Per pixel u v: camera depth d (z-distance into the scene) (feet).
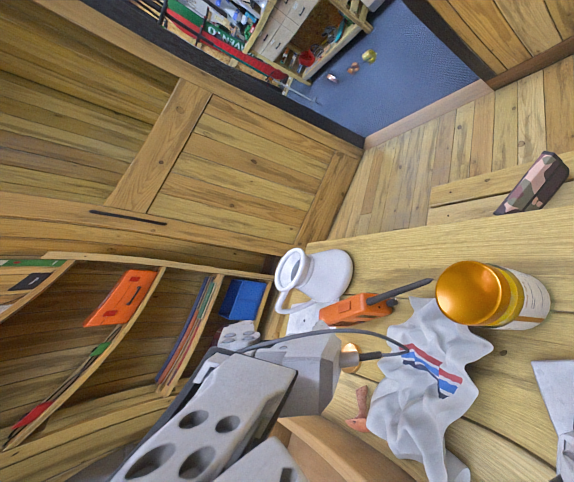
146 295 6.136
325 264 1.770
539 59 4.557
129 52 5.072
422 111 6.611
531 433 0.917
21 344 6.217
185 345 6.694
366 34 11.498
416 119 6.653
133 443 6.589
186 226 5.552
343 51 12.755
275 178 6.486
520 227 1.191
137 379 6.821
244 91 6.111
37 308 6.290
